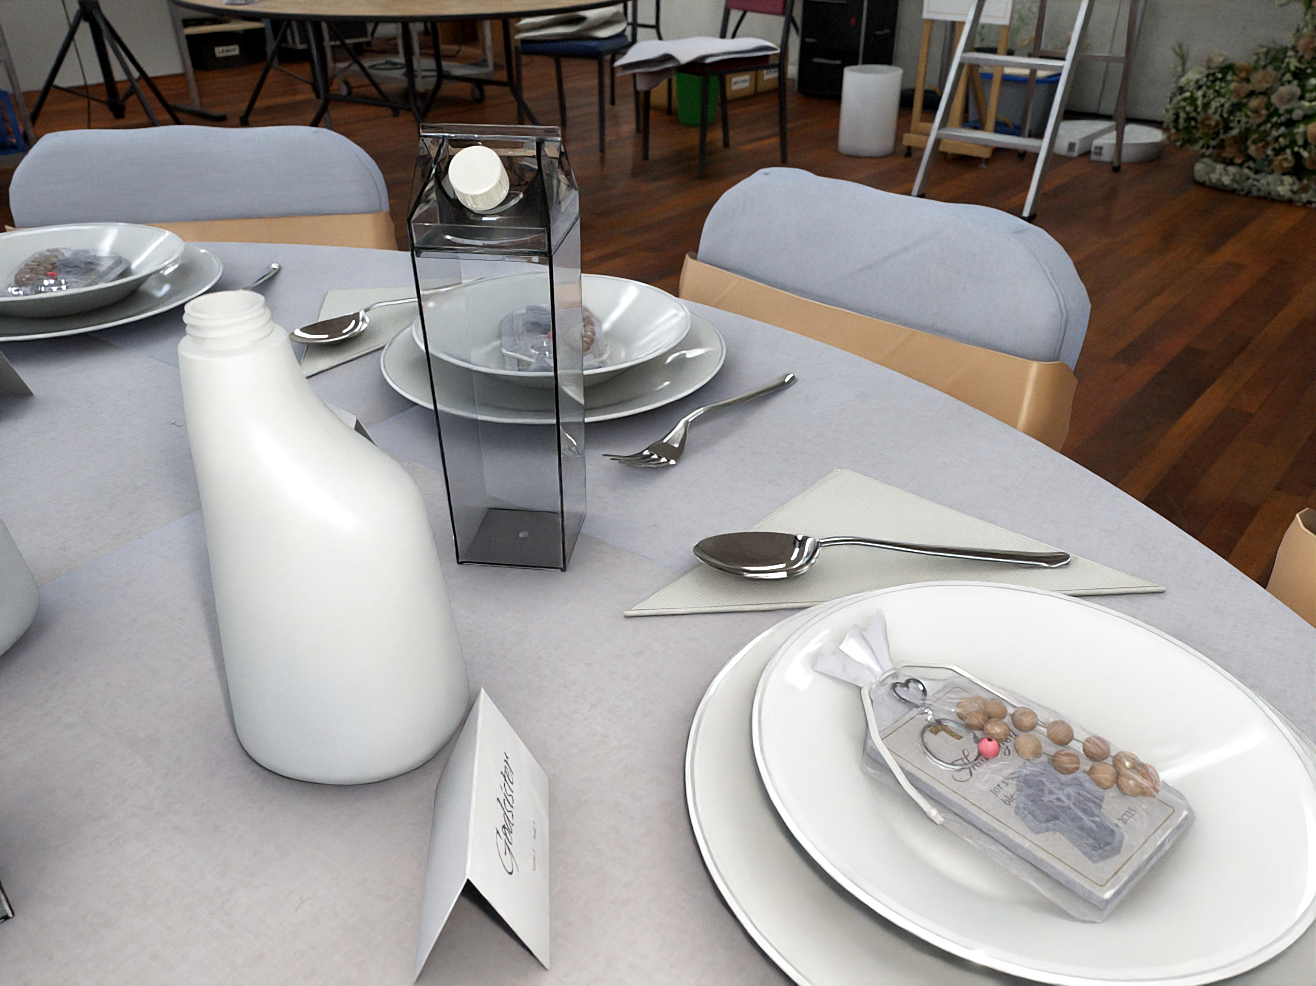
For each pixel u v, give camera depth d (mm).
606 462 650
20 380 721
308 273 960
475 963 350
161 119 5223
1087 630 450
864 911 360
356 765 402
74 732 445
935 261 915
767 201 1030
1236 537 1936
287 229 1225
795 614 483
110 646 494
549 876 380
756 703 400
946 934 316
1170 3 4924
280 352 358
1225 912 333
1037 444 671
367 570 373
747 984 344
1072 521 591
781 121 4381
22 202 1190
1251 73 3917
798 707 410
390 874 381
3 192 4009
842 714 421
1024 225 895
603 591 532
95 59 4902
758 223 1042
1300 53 3818
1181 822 374
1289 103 3806
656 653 489
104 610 518
